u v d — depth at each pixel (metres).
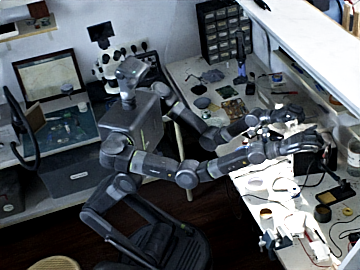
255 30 3.255
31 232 3.418
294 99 2.905
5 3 2.677
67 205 3.243
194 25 3.346
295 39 2.082
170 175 2.021
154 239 2.720
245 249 3.053
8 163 2.824
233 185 3.501
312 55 1.960
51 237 3.355
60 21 3.114
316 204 2.249
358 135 2.053
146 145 2.235
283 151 1.844
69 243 3.290
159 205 3.446
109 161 2.042
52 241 3.326
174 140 3.620
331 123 2.589
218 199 3.414
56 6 3.058
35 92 3.232
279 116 2.024
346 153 2.486
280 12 2.352
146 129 2.204
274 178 2.404
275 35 2.117
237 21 3.258
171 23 3.331
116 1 3.145
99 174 3.354
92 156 3.358
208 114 2.854
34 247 3.308
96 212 2.601
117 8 3.171
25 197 3.276
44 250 3.275
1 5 2.677
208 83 3.172
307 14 2.377
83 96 3.253
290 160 2.372
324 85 1.870
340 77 1.817
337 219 2.168
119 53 2.763
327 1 3.091
